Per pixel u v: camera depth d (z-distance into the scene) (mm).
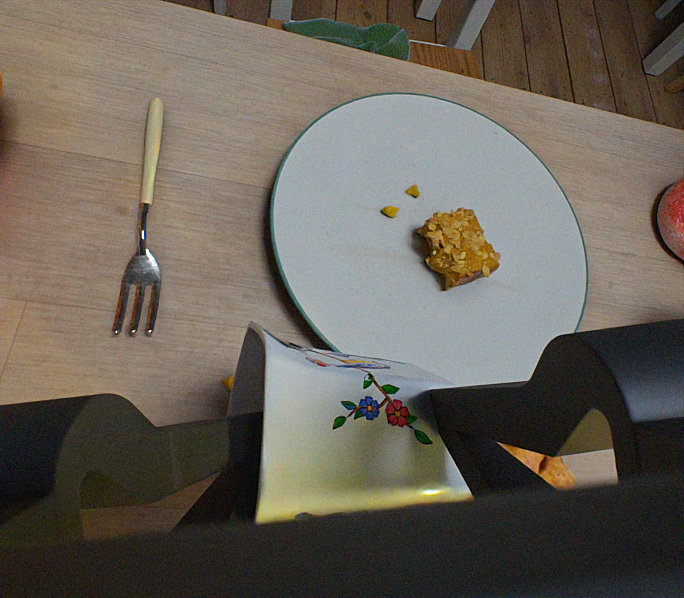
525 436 64
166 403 203
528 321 249
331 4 1388
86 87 250
